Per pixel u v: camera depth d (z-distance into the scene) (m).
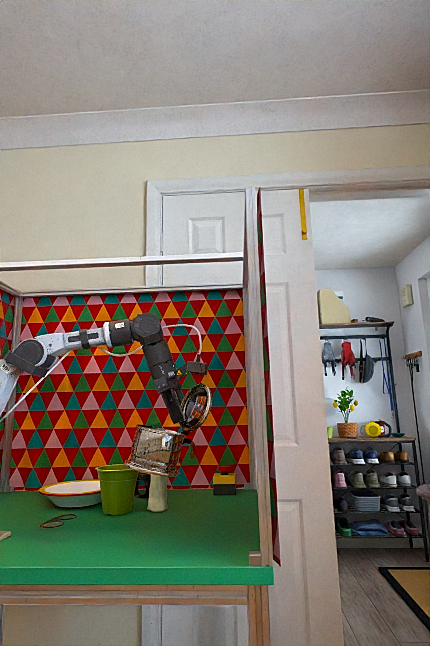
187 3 1.256
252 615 0.672
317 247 3.229
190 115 1.708
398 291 3.666
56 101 1.642
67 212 1.712
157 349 0.898
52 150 1.779
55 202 1.725
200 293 1.480
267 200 1.665
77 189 1.731
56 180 1.747
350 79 1.565
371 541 3.263
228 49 1.422
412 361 3.298
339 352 3.603
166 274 1.627
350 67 1.509
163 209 1.687
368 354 3.583
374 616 2.205
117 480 1.027
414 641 1.965
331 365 3.519
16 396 1.449
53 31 1.339
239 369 1.418
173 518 0.986
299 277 1.590
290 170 1.686
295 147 1.707
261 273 0.807
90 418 1.413
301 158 1.694
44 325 1.495
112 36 1.362
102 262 1.231
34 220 1.714
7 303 1.460
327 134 1.710
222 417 1.383
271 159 1.702
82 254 1.668
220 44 1.401
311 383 1.503
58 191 1.735
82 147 1.772
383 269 3.732
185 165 1.722
